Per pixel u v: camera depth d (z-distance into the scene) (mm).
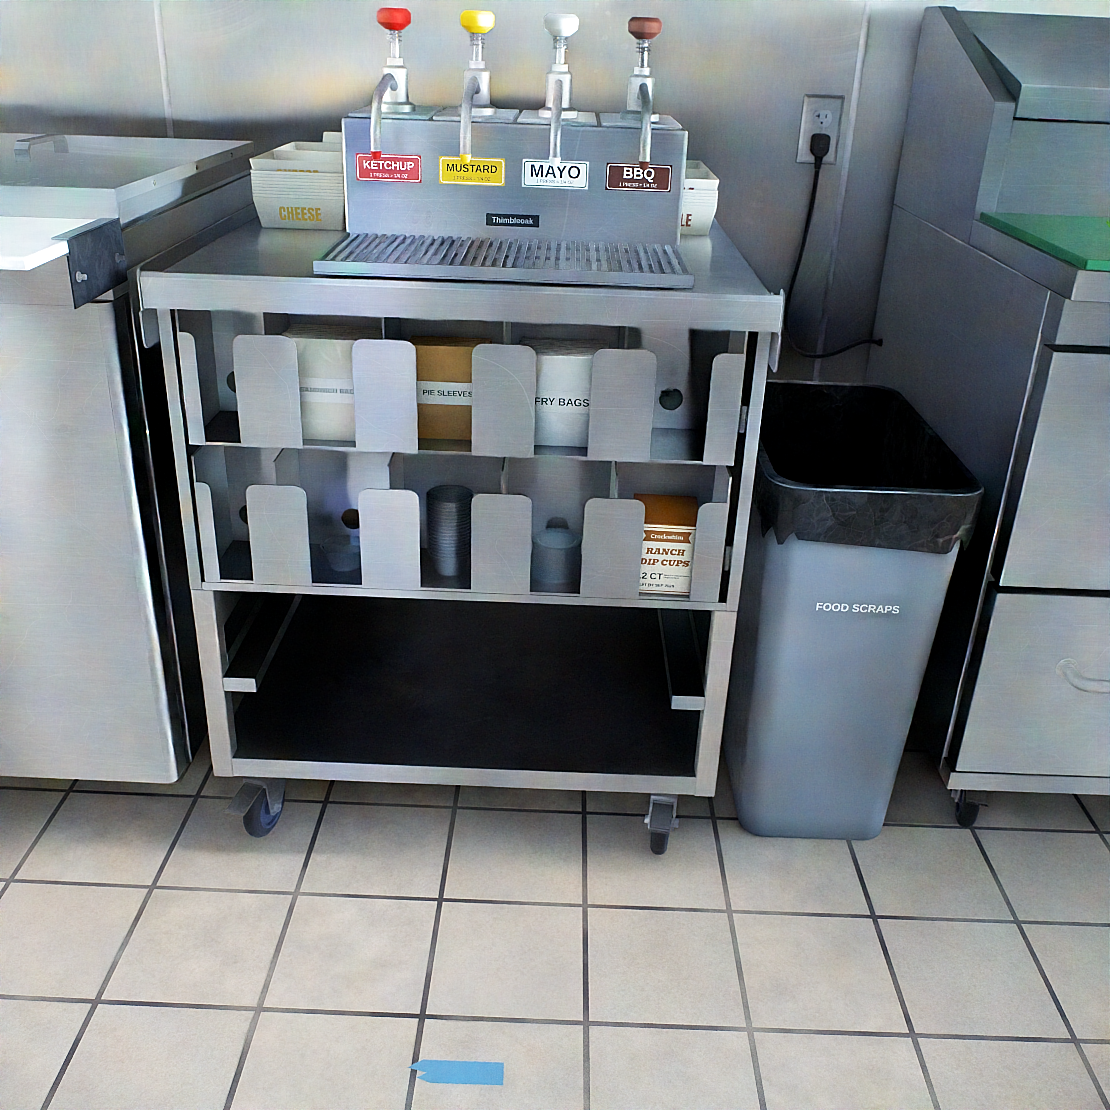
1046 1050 1361
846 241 2047
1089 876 1652
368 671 1792
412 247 1369
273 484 1501
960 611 1591
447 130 1398
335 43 1918
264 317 1286
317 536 1534
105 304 1264
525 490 1497
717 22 1892
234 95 1958
